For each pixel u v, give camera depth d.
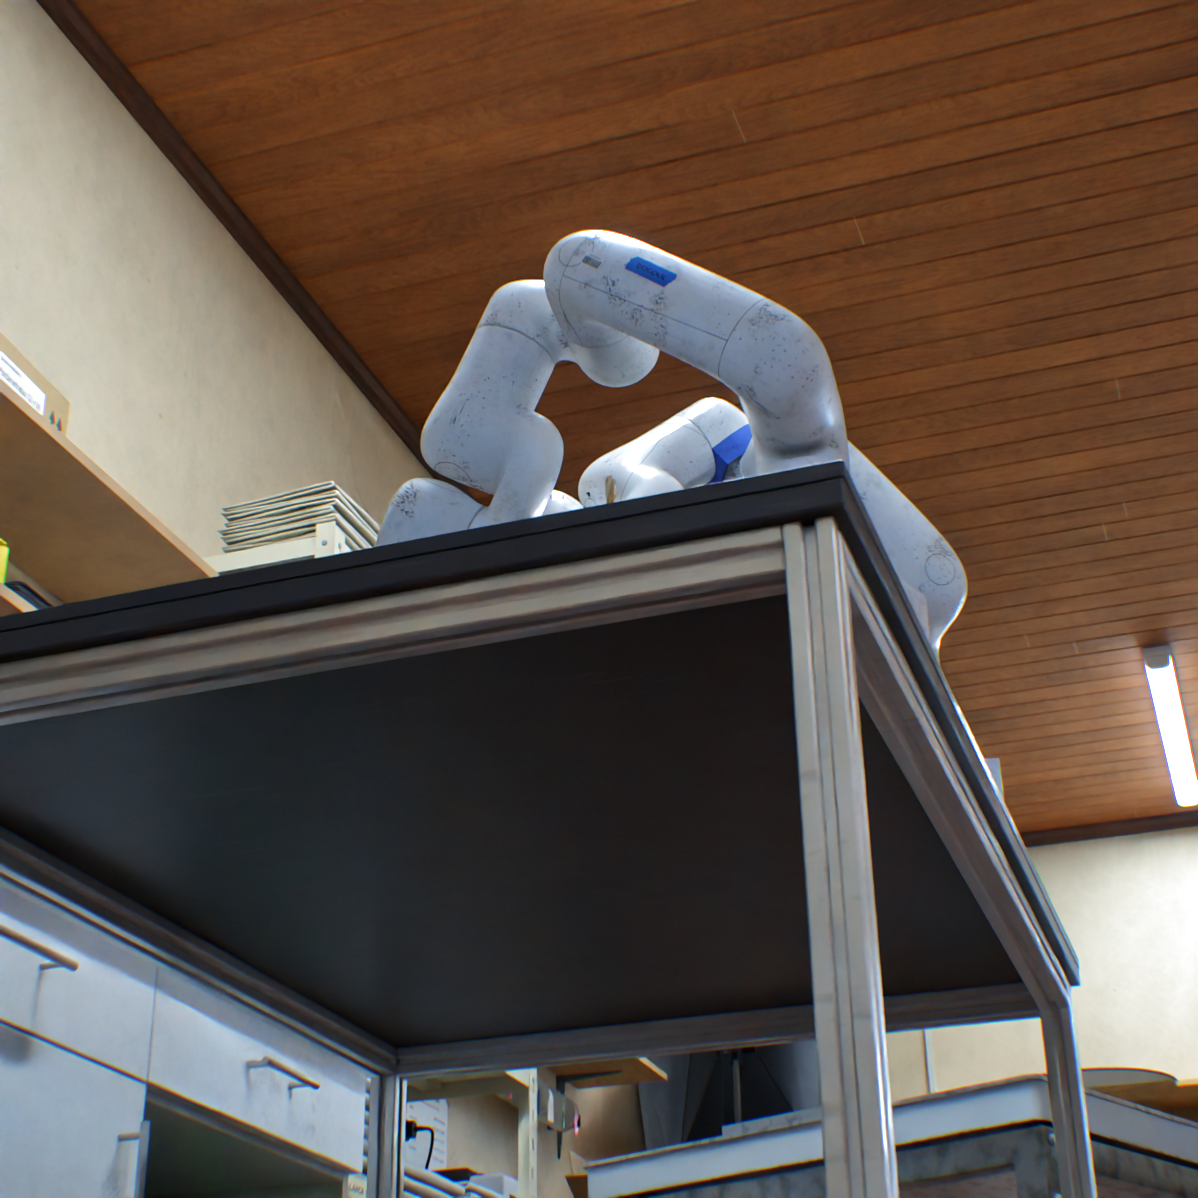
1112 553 5.271
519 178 3.861
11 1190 1.895
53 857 1.789
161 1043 2.194
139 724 1.532
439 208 3.940
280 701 1.497
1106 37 3.535
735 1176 2.651
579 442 4.736
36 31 3.335
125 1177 2.084
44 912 2.022
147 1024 2.173
